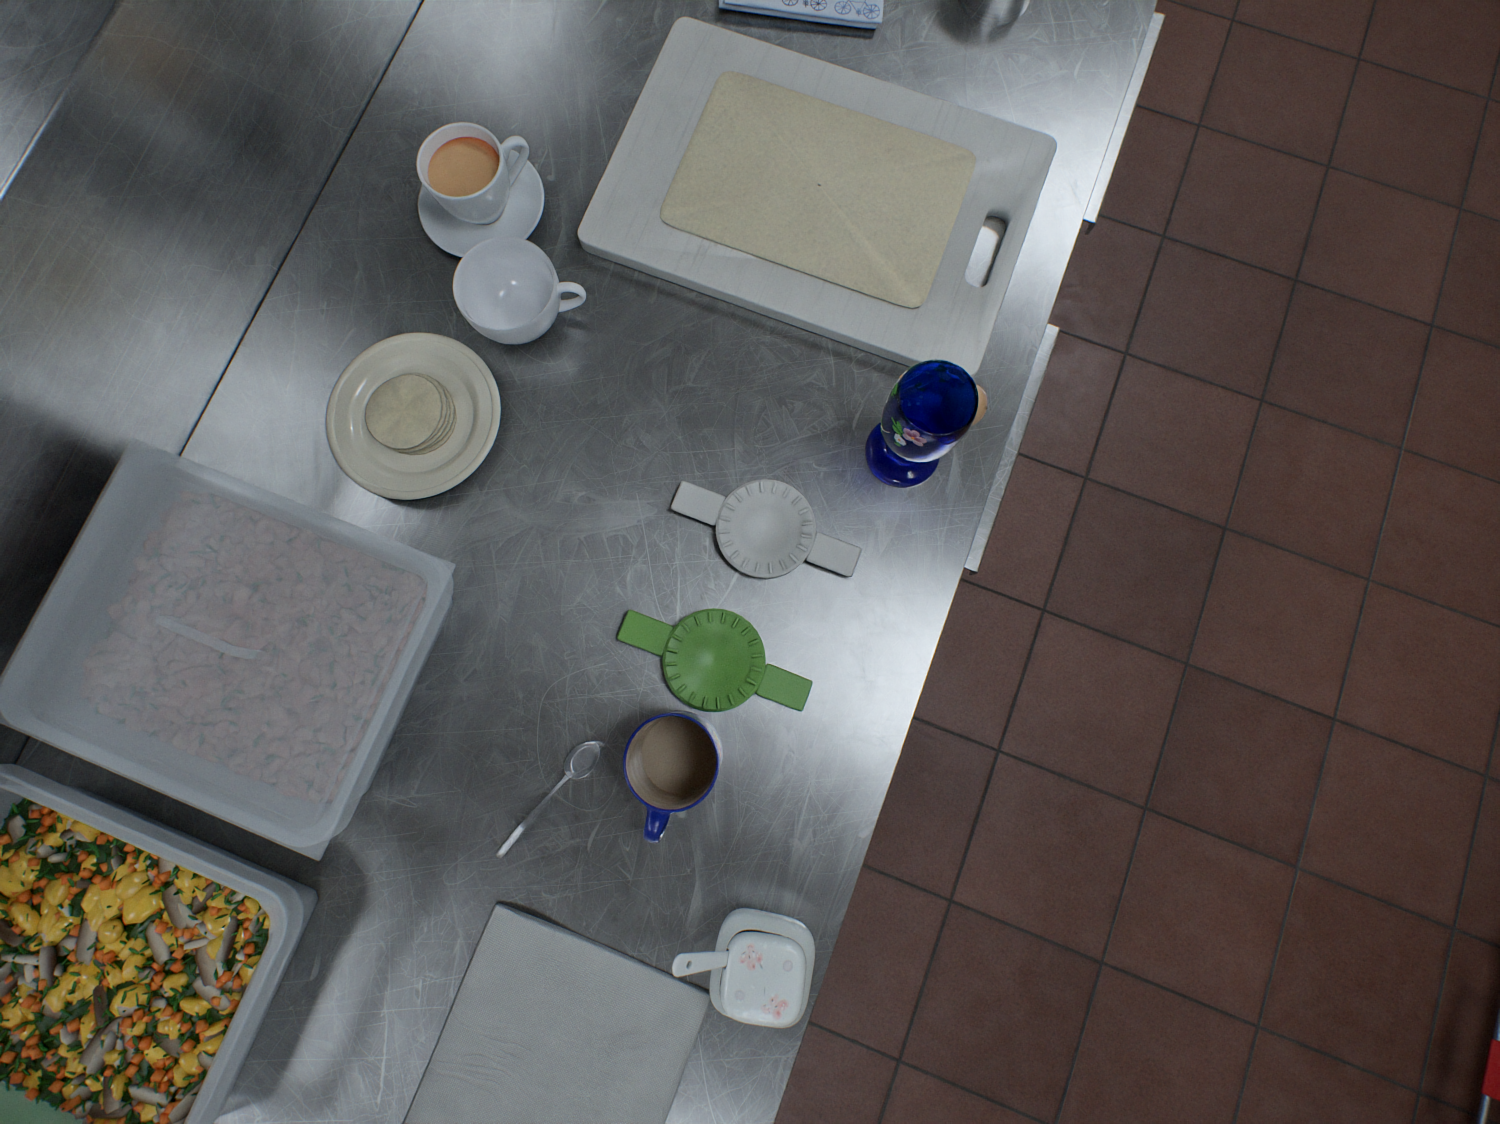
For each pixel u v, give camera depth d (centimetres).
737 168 81.8
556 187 84.3
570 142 85.3
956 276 79.7
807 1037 141.7
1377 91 175.4
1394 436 160.8
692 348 80.8
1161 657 153.3
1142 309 166.6
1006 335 80.6
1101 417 162.4
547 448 79.0
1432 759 149.1
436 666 75.1
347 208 84.2
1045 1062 140.5
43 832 68.1
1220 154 173.1
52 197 59.1
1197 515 158.3
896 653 74.8
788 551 75.2
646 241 80.8
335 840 72.4
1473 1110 138.2
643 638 73.8
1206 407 162.5
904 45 87.0
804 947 64.3
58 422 66.0
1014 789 149.1
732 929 64.8
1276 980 142.4
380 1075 68.7
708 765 72.4
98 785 73.5
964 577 156.6
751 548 76.2
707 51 84.9
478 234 82.5
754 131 82.6
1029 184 81.4
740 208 81.0
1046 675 152.9
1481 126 173.5
